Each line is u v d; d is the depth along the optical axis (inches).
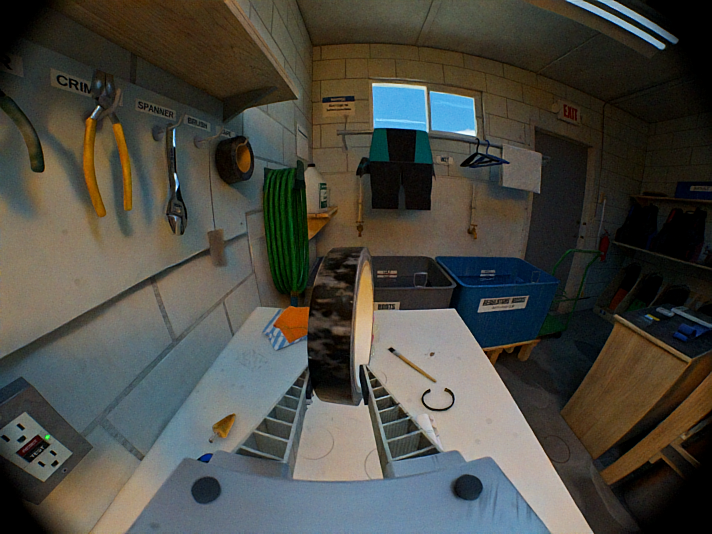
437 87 53.73
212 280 19.28
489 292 46.49
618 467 15.25
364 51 49.51
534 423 33.94
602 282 69.24
